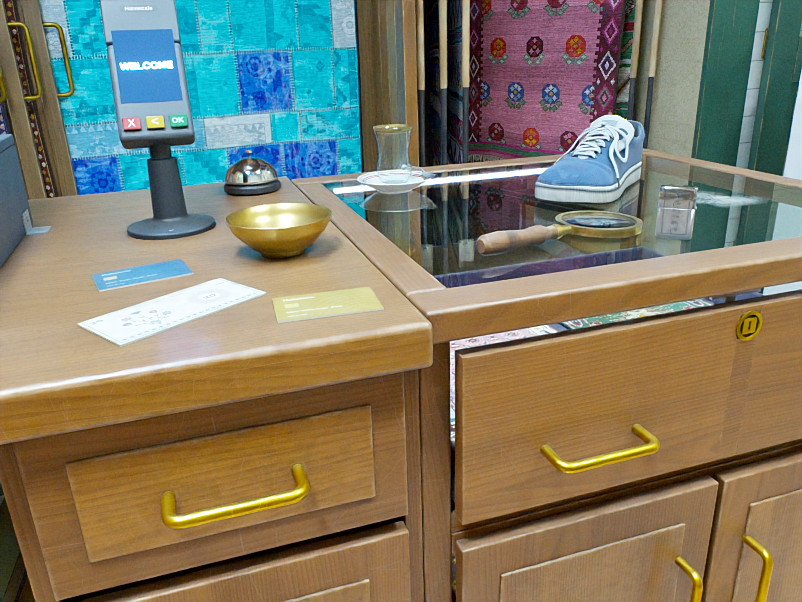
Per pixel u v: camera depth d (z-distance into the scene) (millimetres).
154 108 758
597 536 683
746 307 644
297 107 2555
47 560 502
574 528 669
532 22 2932
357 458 556
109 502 499
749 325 653
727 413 684
